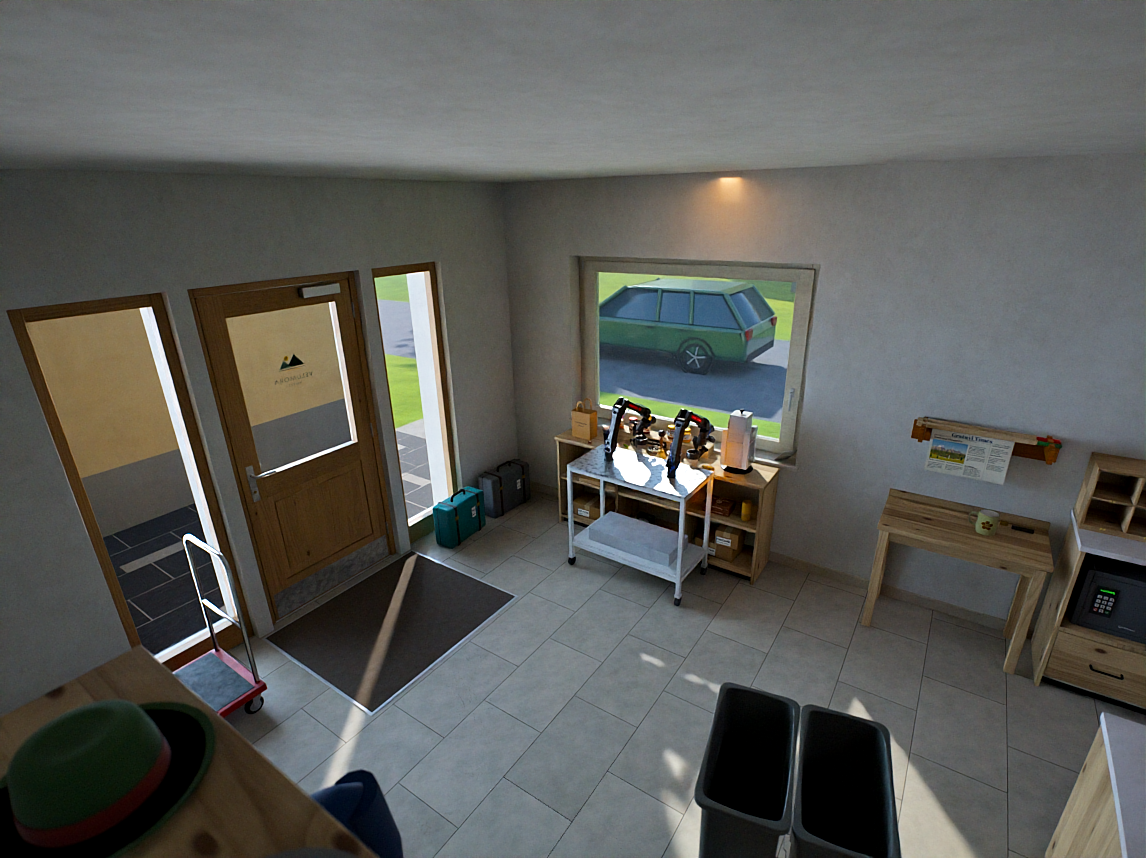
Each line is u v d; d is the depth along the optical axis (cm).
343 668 342.3
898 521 343.6
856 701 312.6
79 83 94.7
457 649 356.8
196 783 80.2
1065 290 294.7
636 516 489.6
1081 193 279.9
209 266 303.9
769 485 395.7
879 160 298.7
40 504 264.2
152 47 76.5
